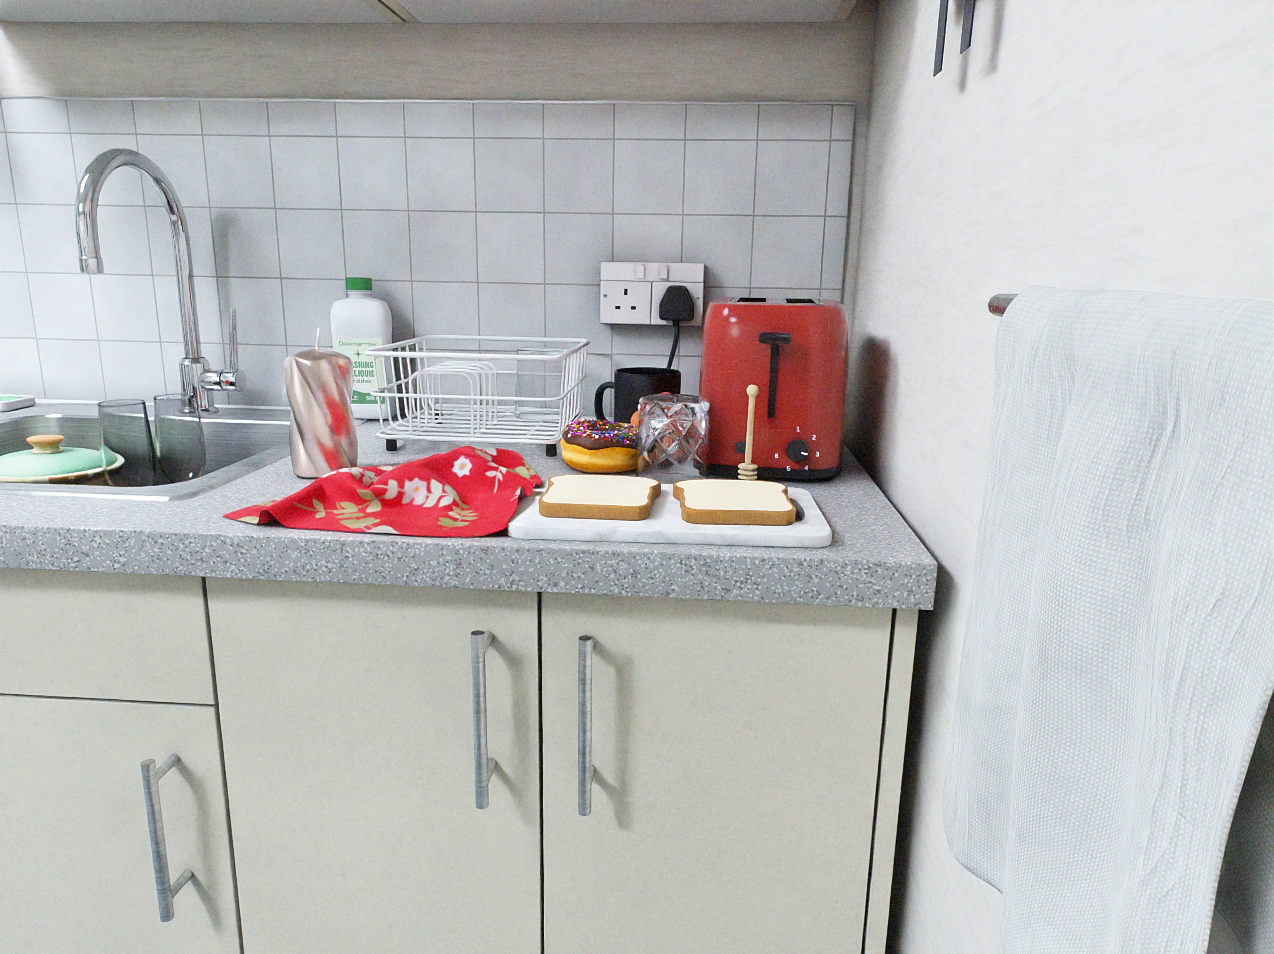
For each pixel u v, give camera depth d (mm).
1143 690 285
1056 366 355
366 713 807
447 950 863
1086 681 313
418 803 826
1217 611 238
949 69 783
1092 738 317
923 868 774
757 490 810
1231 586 233
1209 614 241
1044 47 559
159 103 1249
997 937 586
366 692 802
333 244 1277
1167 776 259
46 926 895
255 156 1256
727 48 1181
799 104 1181
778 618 753
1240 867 277
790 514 744
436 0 1098
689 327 1264
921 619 809
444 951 864
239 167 1261
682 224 1230
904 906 836
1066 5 527
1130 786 295
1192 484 250
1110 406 295
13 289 1332
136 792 848
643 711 784
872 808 789
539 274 1263
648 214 1231
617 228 1239
